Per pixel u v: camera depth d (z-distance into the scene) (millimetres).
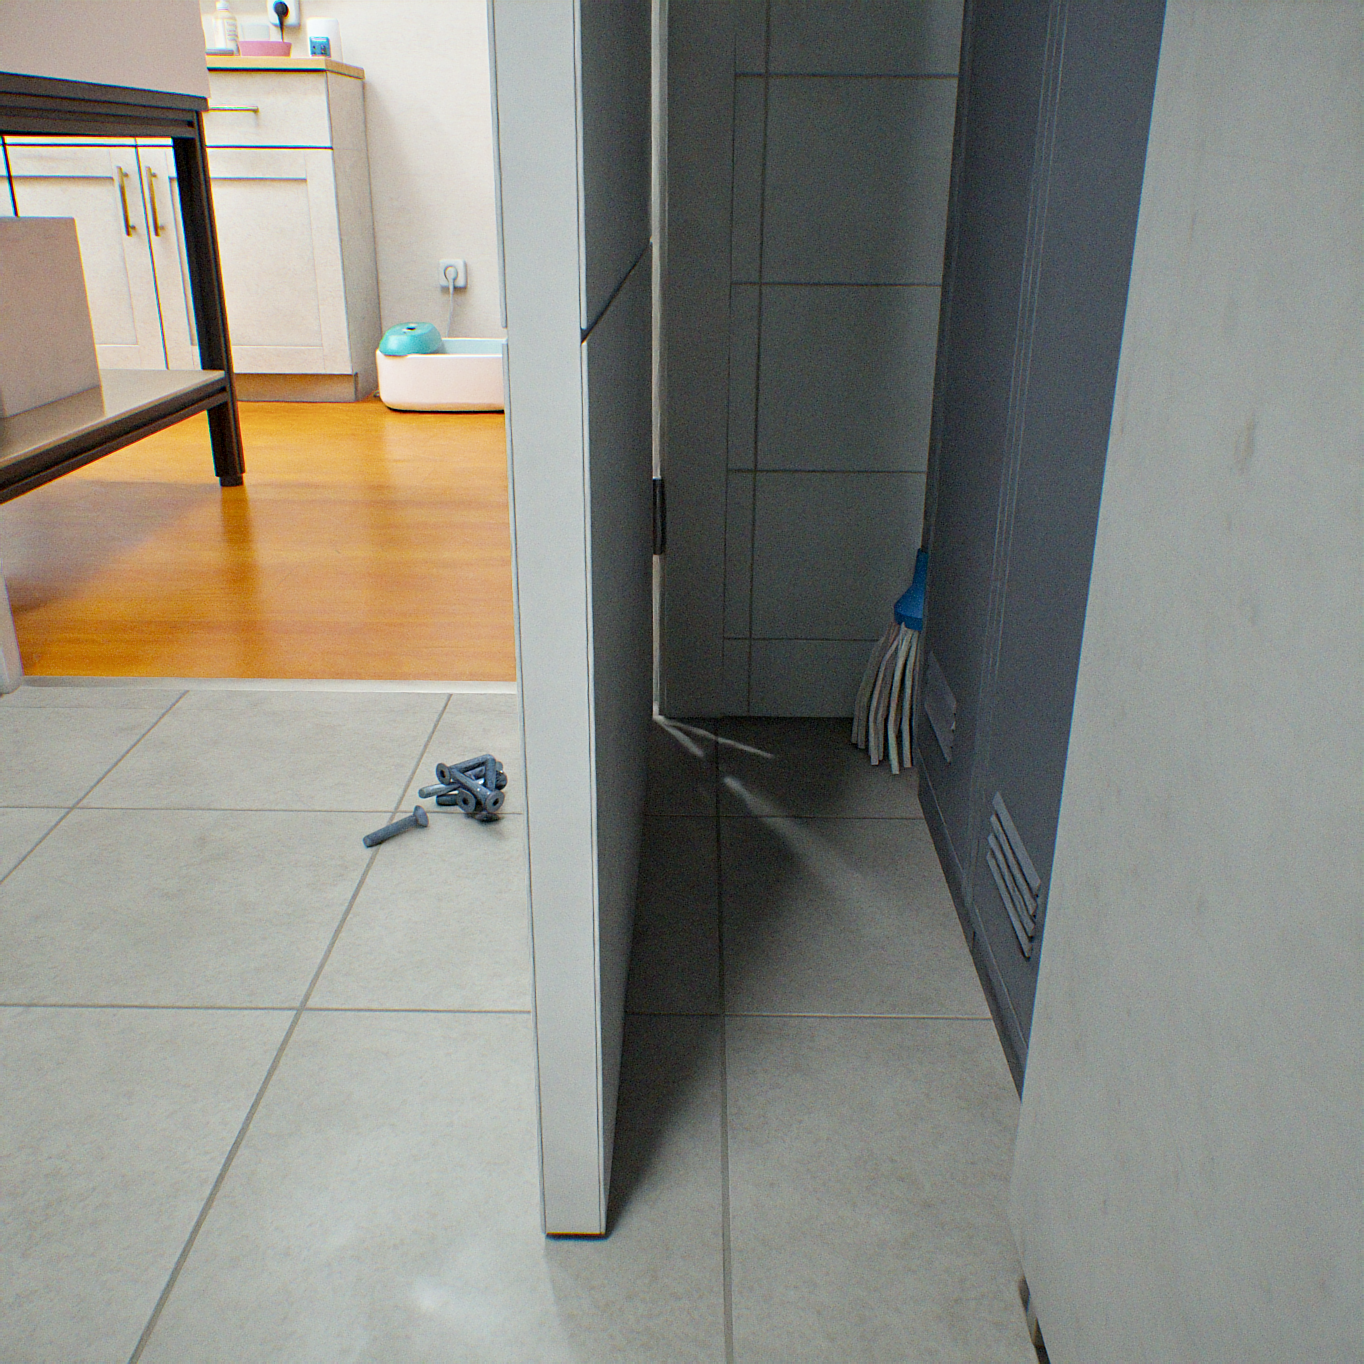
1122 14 697
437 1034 990
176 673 1679
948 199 1250
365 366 3636
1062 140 810
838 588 1503
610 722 786
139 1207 824
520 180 569
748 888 1194
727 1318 751
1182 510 469
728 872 1221
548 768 677
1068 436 789
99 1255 788
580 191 570
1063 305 803
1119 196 698
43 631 1822
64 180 3322
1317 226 368
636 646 1109
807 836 1287
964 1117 909
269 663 1715
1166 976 479
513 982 1054
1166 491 485
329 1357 722
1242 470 417
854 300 1381
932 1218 822
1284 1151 382
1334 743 355
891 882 1206
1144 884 503
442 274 3734
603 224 682
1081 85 771
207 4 3511
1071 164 790
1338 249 356
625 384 899
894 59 1293
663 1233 808
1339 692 352
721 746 1484
